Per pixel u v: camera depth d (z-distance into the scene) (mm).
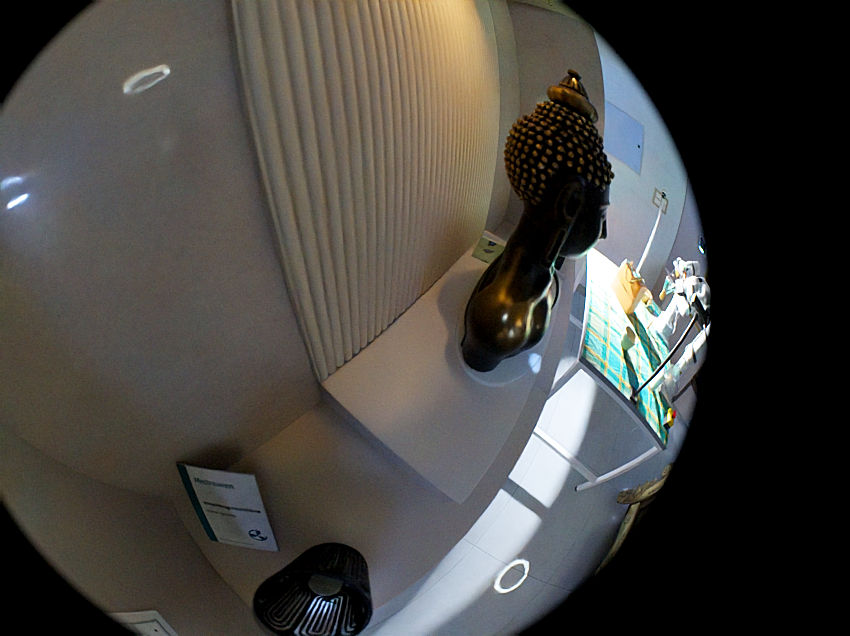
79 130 77
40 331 111
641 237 739
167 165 150
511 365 402
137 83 89
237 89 147
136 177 136
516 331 312
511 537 587
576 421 909
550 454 849
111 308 168
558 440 886
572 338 1344
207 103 140
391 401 416
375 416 400
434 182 384
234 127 168
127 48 59
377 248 373
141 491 281
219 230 214
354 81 192
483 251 678
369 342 526
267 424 442
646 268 770
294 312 340
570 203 207
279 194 220
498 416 351
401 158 299
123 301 175
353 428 486
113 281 160
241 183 203
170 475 320
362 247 341
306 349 398
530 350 413
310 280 312
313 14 115
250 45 114
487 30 232
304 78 162
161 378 239
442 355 465
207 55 109
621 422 681
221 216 208
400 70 213
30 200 69
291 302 326
